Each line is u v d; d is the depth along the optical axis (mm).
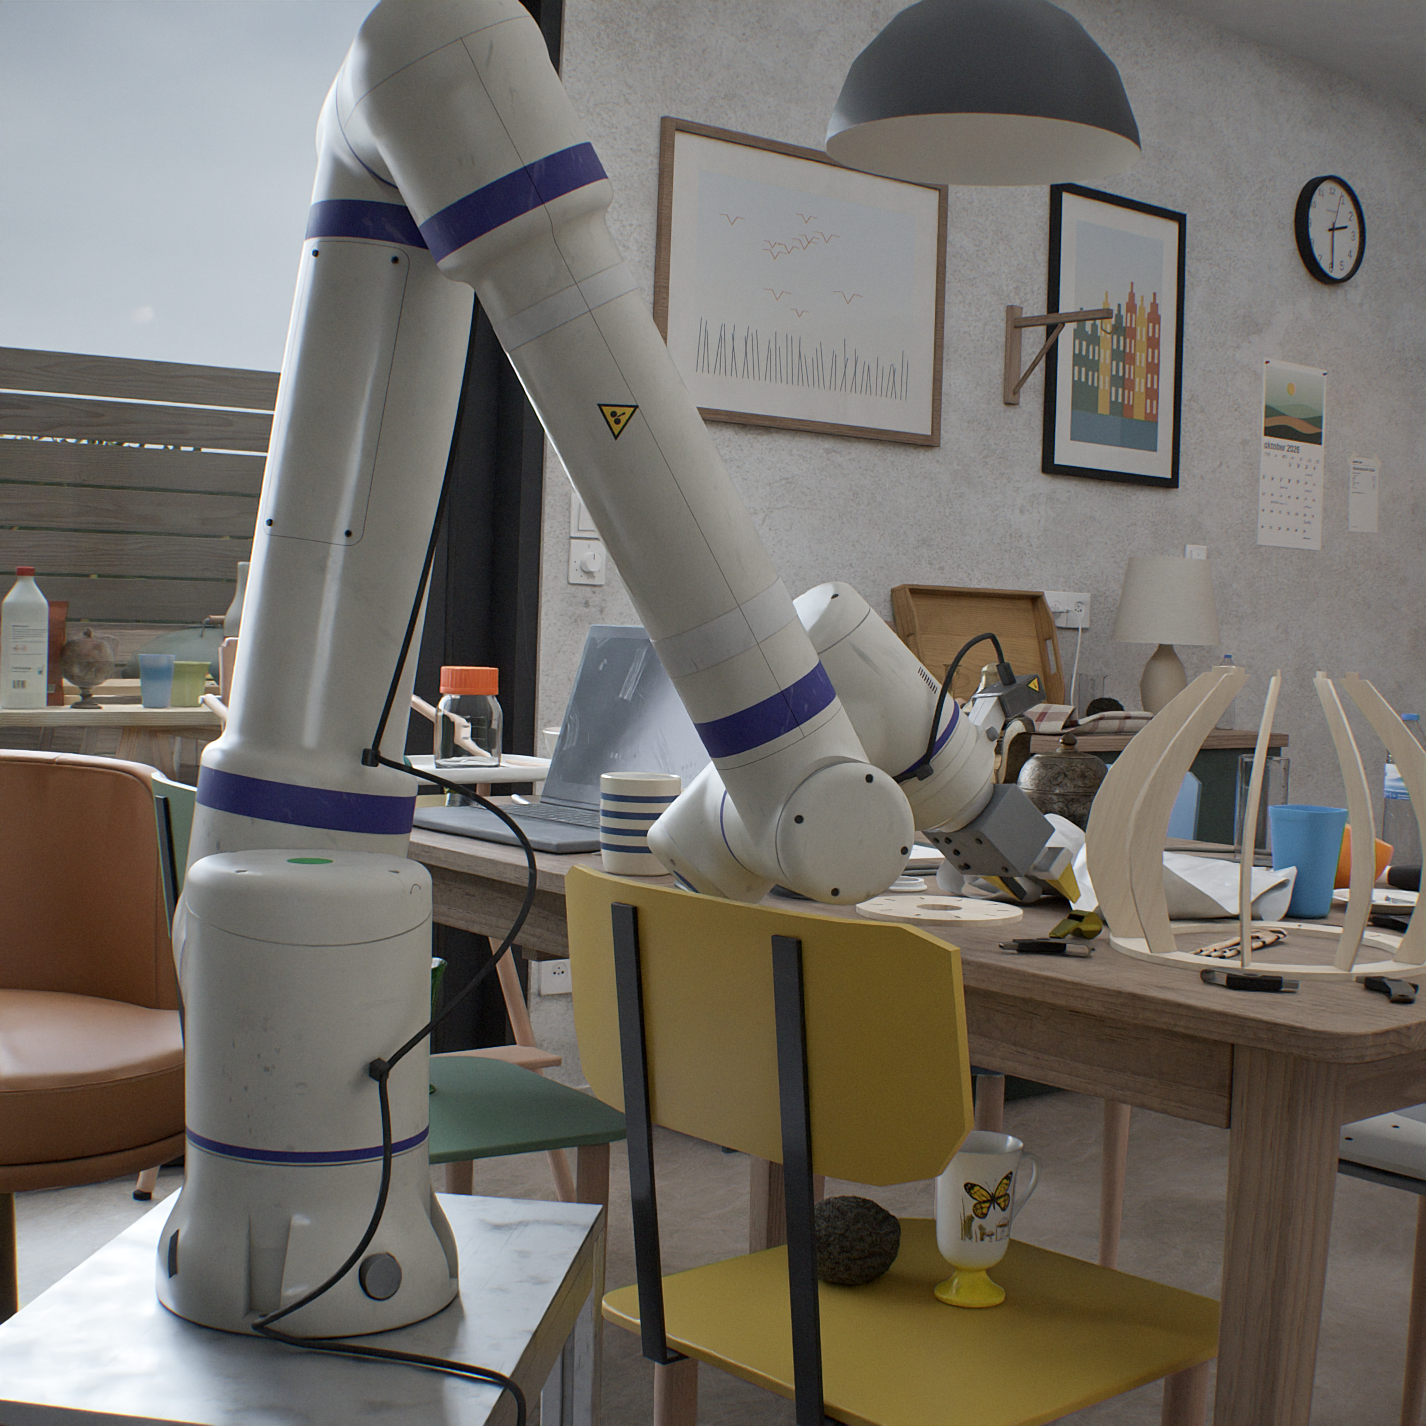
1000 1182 1603
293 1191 1213
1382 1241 3285
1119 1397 2585
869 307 4333
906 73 2014
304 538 1382
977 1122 2567
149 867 2678
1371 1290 3029
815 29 4200
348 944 1215
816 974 1333
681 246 3998
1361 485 5600
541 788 3891
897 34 2050
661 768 2385
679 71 3979
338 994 1214
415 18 1240
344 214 1382
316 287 1390
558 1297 1317
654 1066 1472
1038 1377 1458
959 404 4546
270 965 1205
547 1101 2261
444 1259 1272
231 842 1378
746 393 4131
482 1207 1498
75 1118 2238
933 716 1547
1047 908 1848
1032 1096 4305
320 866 1257
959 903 1820
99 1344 1168
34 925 2722
